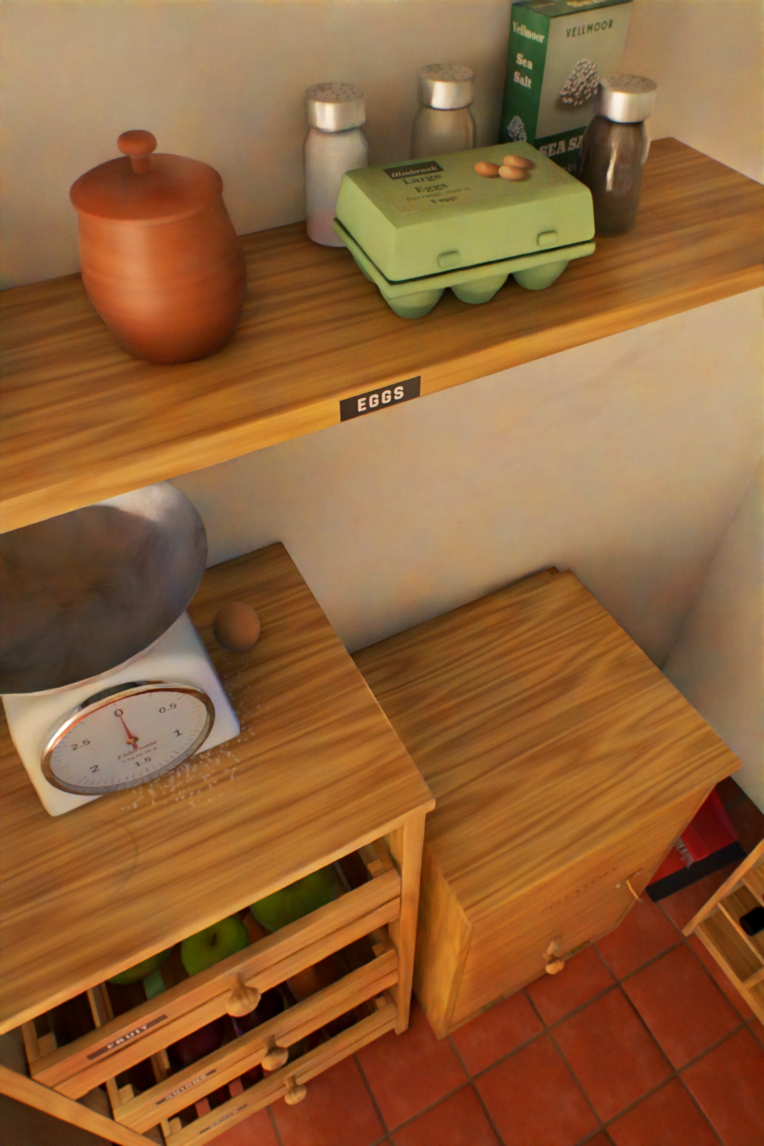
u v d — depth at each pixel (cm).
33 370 48.3
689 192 65.9
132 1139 95.3
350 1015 122.4
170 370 48.5
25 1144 80.5
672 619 156.7
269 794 66.2
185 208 42.4
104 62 48.9
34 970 57.1
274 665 74.8
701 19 67.4
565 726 97.9
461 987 110.1
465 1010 125.3
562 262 53.1
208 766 67.9
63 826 64.2
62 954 57.9
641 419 103.9
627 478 112.2
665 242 60.1
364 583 98.7
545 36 55.3
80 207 42.4
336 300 54.1
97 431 44.6
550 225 50.3
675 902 148.0
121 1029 68.3
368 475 85.7
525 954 117.0
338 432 79.3
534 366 86.8
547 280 54.0
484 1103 127.0
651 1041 132.9
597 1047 132.2
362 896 75.8
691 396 106.0
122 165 44.3
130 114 51.5
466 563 106.9
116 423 45.0
